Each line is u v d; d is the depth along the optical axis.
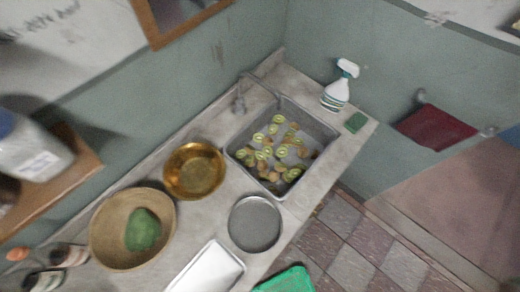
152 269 0.781
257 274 0.780
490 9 0.611
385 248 1.601
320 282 1.502
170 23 0.601
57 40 0.462
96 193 0.816
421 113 0.847
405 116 0.981
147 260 0.721
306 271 1.447
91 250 0.725
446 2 0.656
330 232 1.645
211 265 0.789
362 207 1.729
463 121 0.837
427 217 1.703
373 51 0.886
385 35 0.818
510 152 1.957
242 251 0.812
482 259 1.583
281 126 1.233
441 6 0.668
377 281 1.510
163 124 0.867
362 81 1.010
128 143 0.786
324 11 0.913
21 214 0.456
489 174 1.864
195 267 0.785
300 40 1.091
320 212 1.709
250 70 1.113
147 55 0.635
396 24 0.772
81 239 0.821
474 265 1.568
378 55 0.883
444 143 0.866
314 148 1.176
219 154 0.907
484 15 0.625
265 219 0.855
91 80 0.559
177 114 0.894
